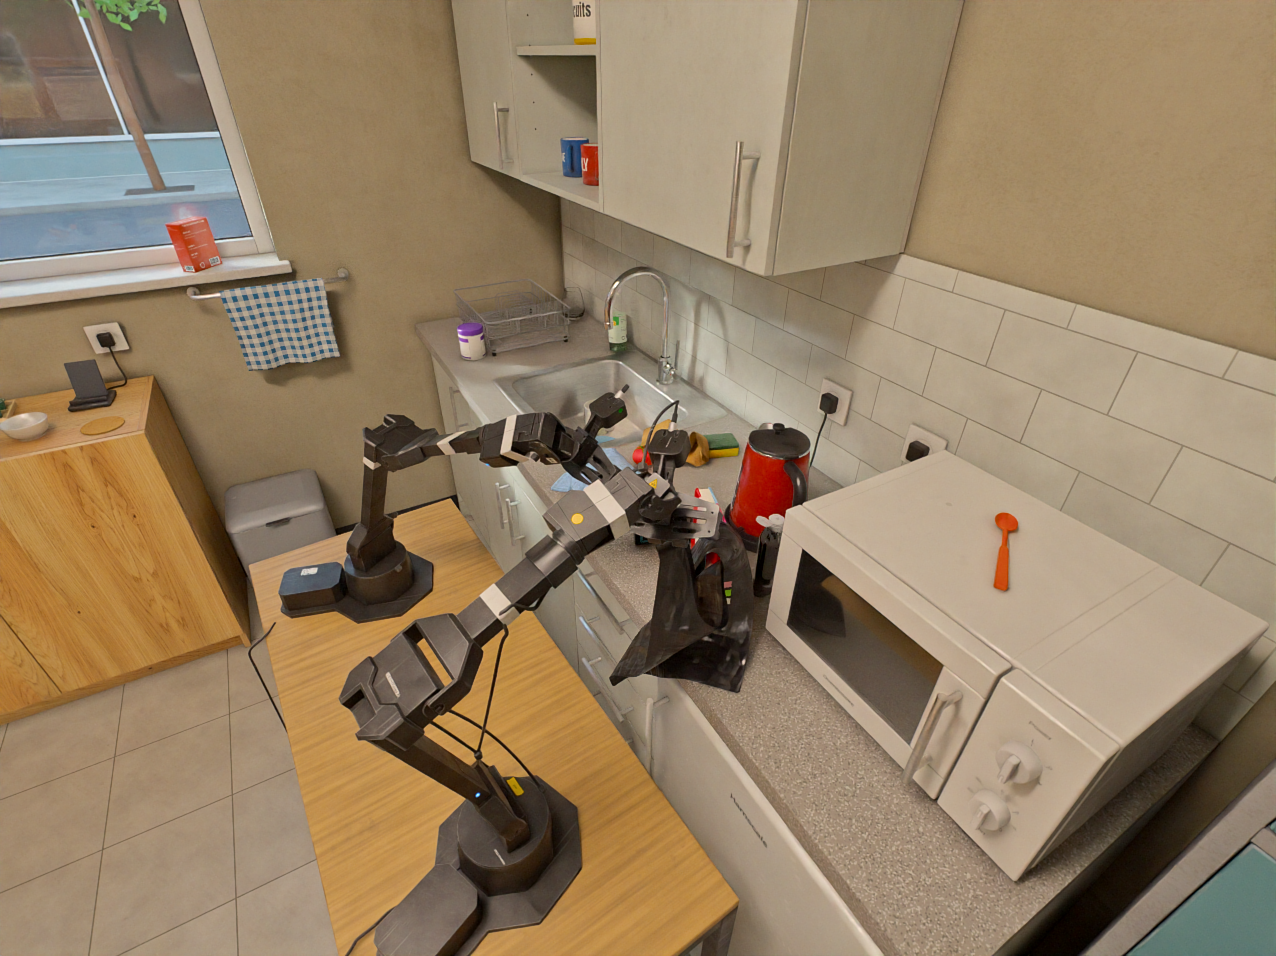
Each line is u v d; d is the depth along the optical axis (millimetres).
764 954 1034
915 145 1038
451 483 2765
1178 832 1004
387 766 1004
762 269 1013
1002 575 796
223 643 2173
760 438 1194
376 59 1900
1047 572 815
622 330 2061
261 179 1904
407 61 1940
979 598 775
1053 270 941
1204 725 923
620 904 842
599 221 2136
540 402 1991
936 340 1137
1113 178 845
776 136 911
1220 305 784
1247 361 771
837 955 820
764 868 944
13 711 1933
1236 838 521
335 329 2216
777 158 920
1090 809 749
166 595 1948
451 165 2144
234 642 2192
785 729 924
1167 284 825
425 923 776
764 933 1010
